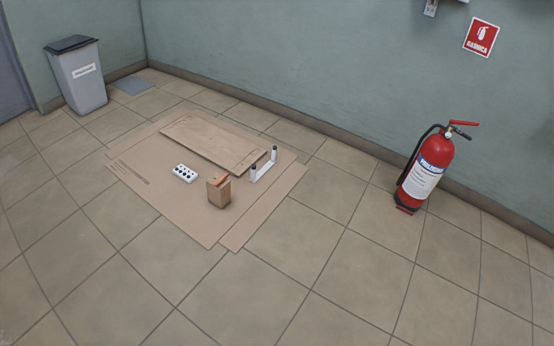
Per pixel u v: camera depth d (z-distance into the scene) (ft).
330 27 3.824
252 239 3.251
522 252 3.055
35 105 5.346
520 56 2.348
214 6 4.829
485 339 2.171
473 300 2.572
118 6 5.558
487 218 3.605
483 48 2.625
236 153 4.365
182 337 2.298
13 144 4.342
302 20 4.021
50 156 4.141
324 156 4.557
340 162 4.463
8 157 4.036
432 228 3.457
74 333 2.126
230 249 3.110
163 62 6.803
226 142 4.571
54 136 4.597
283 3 4.021
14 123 4.930
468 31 2.640
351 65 3.990
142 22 6.377
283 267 2.982
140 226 3.258
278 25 4.325
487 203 3.625
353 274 2.929
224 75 5.772
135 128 4.889
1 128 4.766
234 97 5.943
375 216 3.608
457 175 3.802
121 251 2.953
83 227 3.137
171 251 3.034
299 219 3.523
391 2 3.068
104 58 5.975
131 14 5.985
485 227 3.461
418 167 3.259
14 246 2.731
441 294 2.679
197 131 4.774
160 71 7.038
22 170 3.812
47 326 2.105
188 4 5.159
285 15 4.136
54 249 2.823
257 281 2.834
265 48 4.761
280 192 3.856
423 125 3.778
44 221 3.112
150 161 4.186
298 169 4.248
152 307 2.495
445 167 3.027
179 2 5.263
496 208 3.547
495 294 2.593
